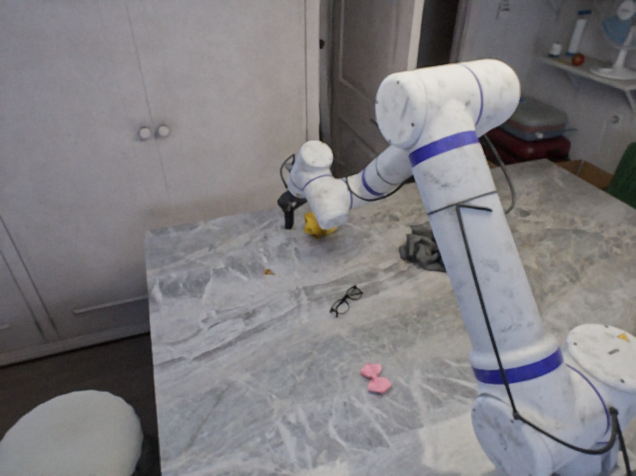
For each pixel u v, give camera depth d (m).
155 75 1.653
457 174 0.768
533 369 0.737
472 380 1.128
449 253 0.797
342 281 1.431
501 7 2.620
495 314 0.761
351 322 1.285
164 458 0.954
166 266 1.480
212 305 1.334
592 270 1.493
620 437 0.754
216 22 1.623
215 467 0.940
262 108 1.860
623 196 2.289
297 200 1.540
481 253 0.762
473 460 0.960
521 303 0.760
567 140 2.668
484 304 0.724
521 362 0.739
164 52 1.620
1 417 1.916
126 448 1.135
